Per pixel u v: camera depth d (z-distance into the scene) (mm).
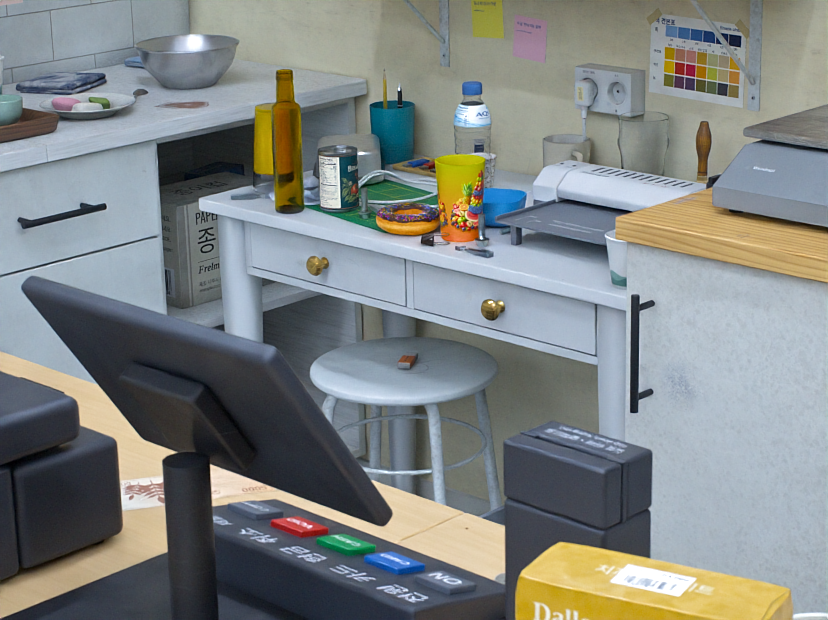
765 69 3128
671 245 2605
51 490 1538
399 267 3152
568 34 3394
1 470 1501
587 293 2835
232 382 1278
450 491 3860
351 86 3731
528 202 3330
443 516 1638
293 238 3317
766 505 2616
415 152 3720
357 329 3921
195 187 3794
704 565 2715
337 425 4023
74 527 1562
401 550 1513
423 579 1426
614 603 1094
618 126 3363
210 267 3732
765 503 2616
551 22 3414
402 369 3407
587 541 1216
